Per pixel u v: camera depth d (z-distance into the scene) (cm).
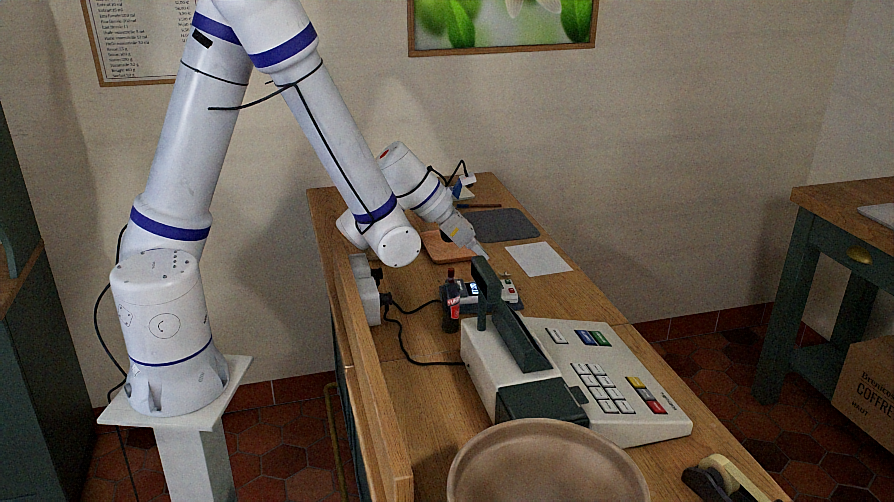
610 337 144.0
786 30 255.3
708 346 306.8
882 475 238.3
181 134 131.6
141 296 122.0
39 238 214.6
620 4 233.5
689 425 121.4
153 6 195.6
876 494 230.4
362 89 223.0
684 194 276.6
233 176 224.4
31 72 195.6
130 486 231.6
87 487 231.1
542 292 168.5
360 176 135.6
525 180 254.2
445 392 134.0
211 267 236.5
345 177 132.4
